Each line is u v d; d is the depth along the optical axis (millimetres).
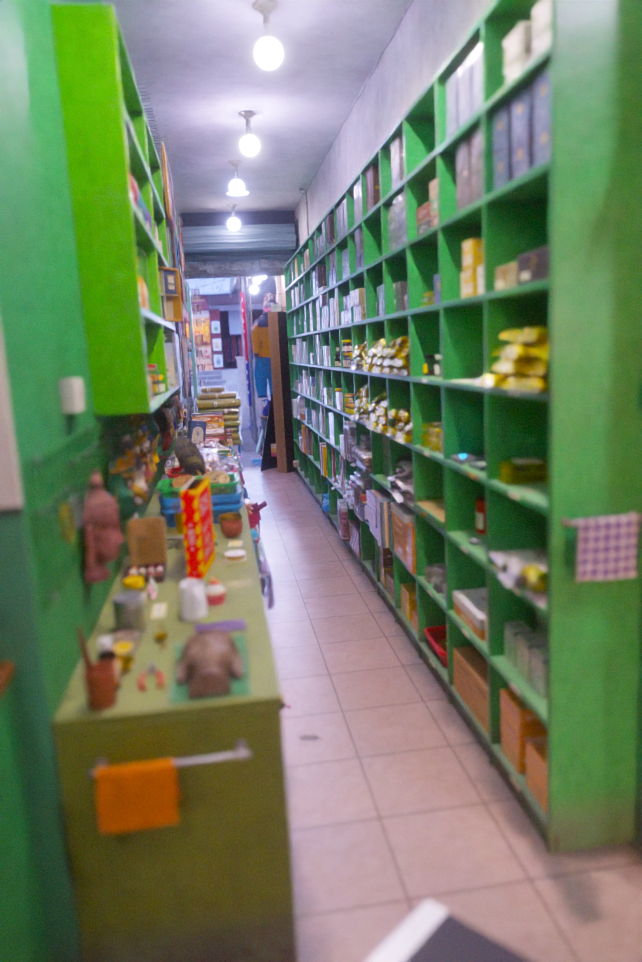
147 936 1629
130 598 1960
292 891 1664
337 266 4726
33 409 1567
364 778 2433
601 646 1946
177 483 3308
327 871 2011
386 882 1958
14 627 1457
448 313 2633
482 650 2456
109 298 2247
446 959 1234
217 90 4567
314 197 7002
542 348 1867
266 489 7571
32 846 1521
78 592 1879
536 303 2217
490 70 2080
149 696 1605
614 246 1763
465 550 2551
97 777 1485
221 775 1589
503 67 2084
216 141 5668
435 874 1978
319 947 1758
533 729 2253
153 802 1510
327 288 5157
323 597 4214
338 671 3245
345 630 3708
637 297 1794
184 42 3839
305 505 6704
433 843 2101
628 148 1728
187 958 1653
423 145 2951
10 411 1395
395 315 3287
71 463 1852
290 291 7749
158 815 1518
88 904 1594
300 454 8064
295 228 8627
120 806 1499
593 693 1967
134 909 1613
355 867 2021
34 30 1864
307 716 2862
